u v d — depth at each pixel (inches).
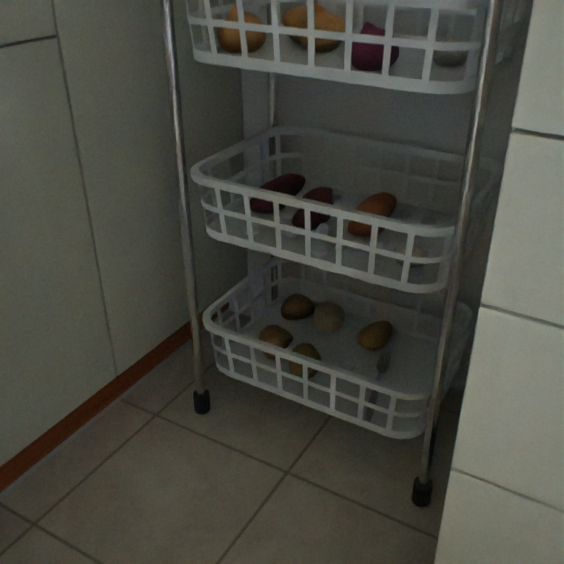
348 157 49.79
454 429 49.59
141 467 45.99
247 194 38.30
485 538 27.88
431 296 49.56
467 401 25.12
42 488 44.26
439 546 29.54
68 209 38.96
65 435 47.45
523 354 22.98
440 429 49.58
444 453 47.40
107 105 39.56
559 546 26.04
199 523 41.86
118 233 43.35
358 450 47.60
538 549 26.66
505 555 27.74
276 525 41.77
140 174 43.76
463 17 41.20
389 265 38.81
